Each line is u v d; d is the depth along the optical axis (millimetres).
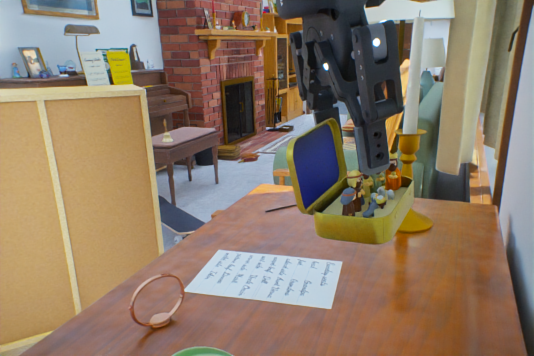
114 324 527
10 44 3284
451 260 657
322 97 400
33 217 1639
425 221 769
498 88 2011
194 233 771
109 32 4131
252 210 870
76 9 3766
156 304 563
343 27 306
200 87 4787
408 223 758
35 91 1620
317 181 374
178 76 4845
